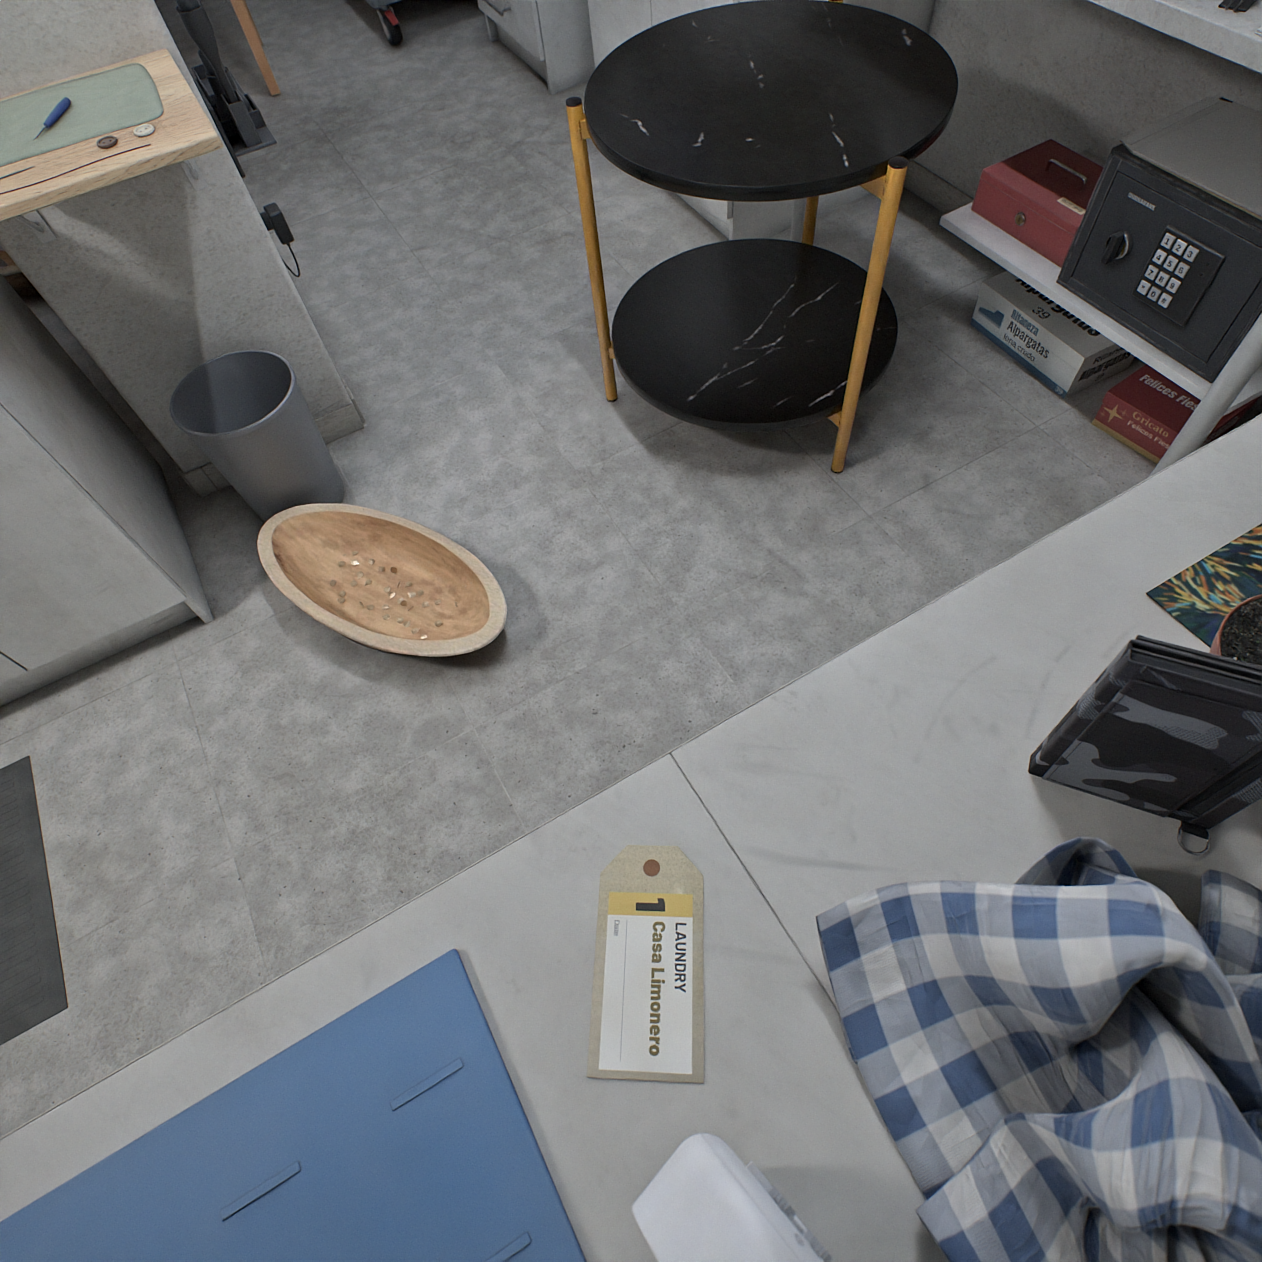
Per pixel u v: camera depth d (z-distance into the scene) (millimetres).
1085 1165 304
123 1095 395
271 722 1530
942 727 461
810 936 407
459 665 1563
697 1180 293
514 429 1899
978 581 512
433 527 1757
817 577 1606
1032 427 1771
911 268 2096
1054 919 332
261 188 2564
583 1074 383
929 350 1927
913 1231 343
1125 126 1697
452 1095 379
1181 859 413
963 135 2050
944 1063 370
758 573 1622
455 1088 380
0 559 1327
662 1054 384
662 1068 381
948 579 1578
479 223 2367
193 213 1449
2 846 1434
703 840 438
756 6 1513
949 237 2151
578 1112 375
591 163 2491
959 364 1894
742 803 447
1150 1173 283
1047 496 1667
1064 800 434
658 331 1771
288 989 414
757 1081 376
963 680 476
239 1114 382
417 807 1415
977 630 493
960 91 2001
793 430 1825
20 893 1385
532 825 1380
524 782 1423
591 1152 366
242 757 1495
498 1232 350
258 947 1309
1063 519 1633
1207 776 381
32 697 1604
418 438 1909
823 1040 383
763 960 403
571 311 2116
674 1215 288
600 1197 357
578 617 1601
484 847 1367
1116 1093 338
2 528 1291
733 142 1272
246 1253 354
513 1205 354
